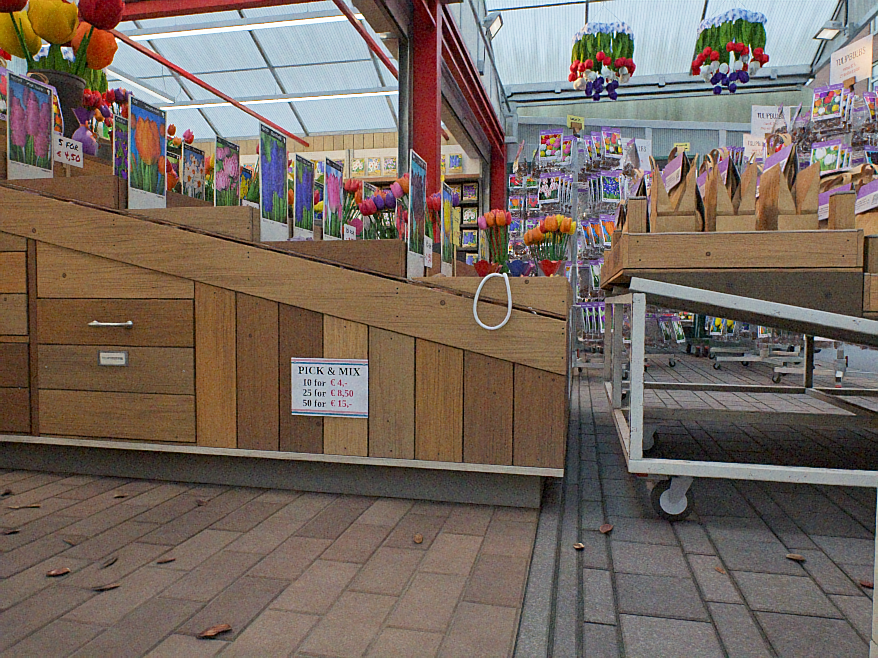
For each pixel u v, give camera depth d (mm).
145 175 1855
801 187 1564
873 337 2010
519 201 6493
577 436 2445
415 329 1571
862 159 3955
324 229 2124
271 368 1665
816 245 1377
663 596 1114
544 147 4035
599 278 4073
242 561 1252
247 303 1672
